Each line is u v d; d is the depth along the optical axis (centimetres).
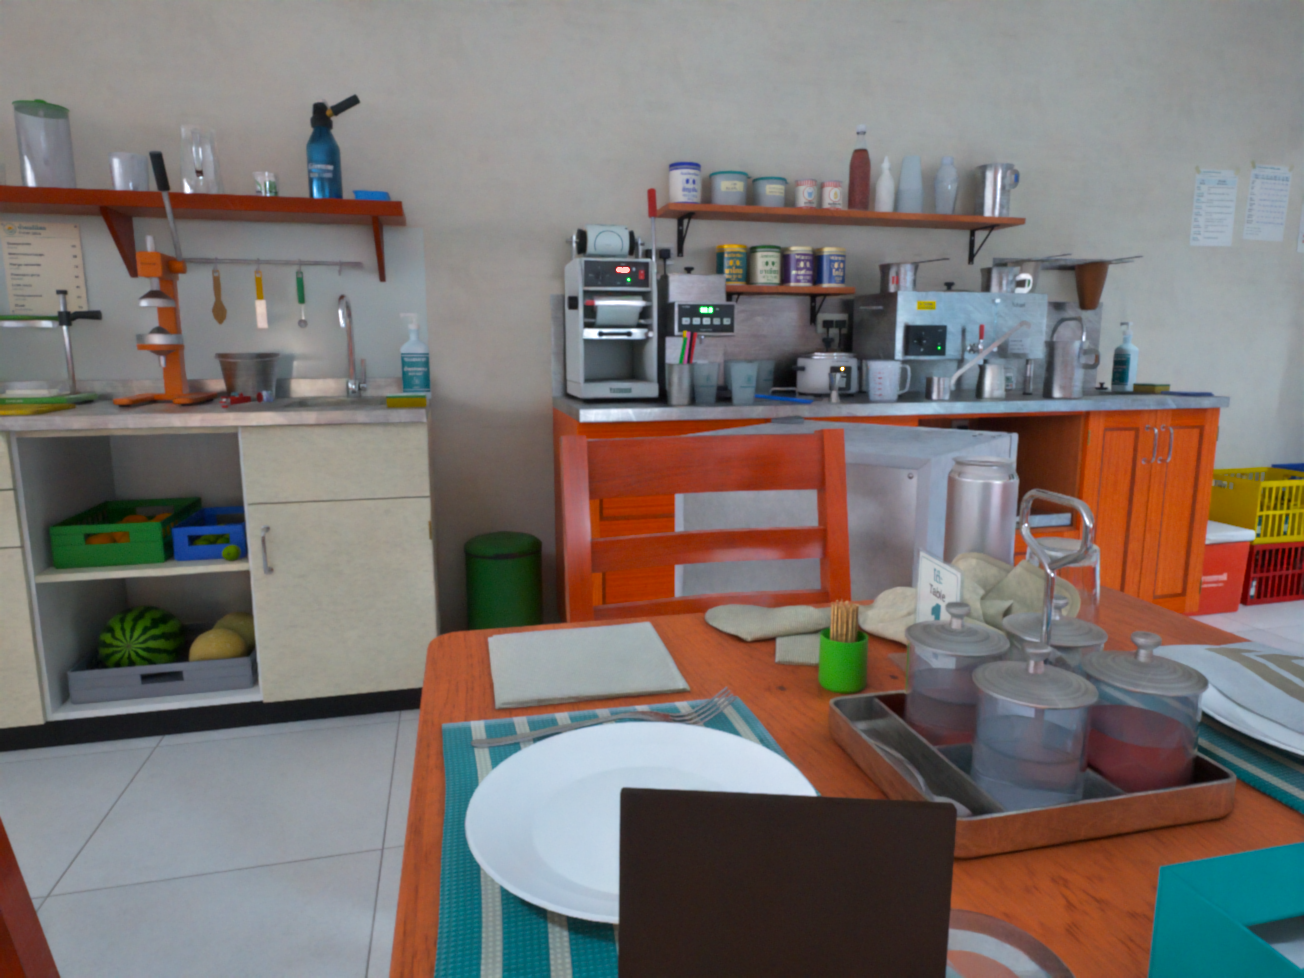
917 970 18.2
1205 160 327.6
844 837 17.9
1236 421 352.0
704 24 271.6
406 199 257.8
